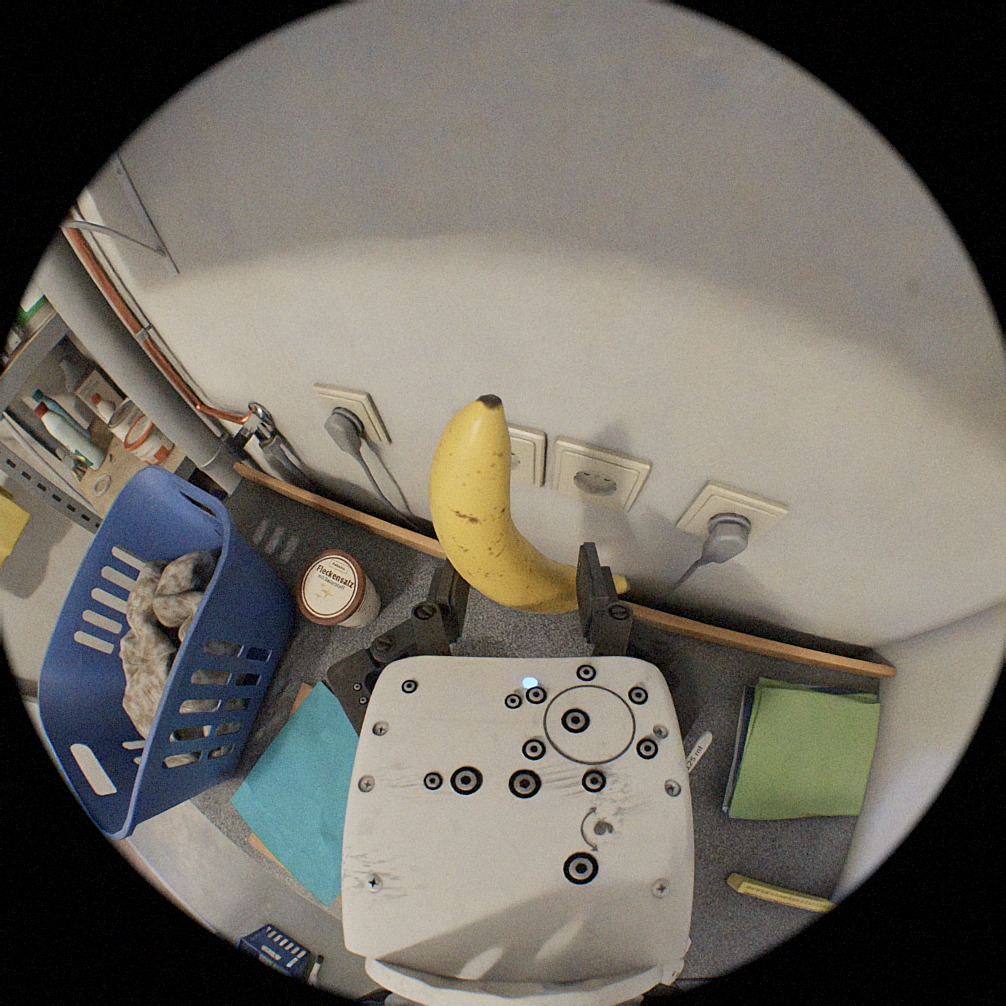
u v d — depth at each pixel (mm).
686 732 96
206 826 833
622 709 93
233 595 319
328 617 389
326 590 406
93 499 574
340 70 86
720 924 213
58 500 326
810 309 125
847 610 339
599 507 362
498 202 146
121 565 357
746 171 90
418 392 307
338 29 65
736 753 344
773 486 238
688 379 198
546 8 55
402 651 132
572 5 52
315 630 469
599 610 146
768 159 81
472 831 63
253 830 302
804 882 215
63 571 737
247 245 202
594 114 94
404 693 101
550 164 121
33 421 543
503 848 59
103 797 164
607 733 86
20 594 531
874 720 294
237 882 711
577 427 275
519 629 464
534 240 159
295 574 514
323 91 97
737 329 156
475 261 181
